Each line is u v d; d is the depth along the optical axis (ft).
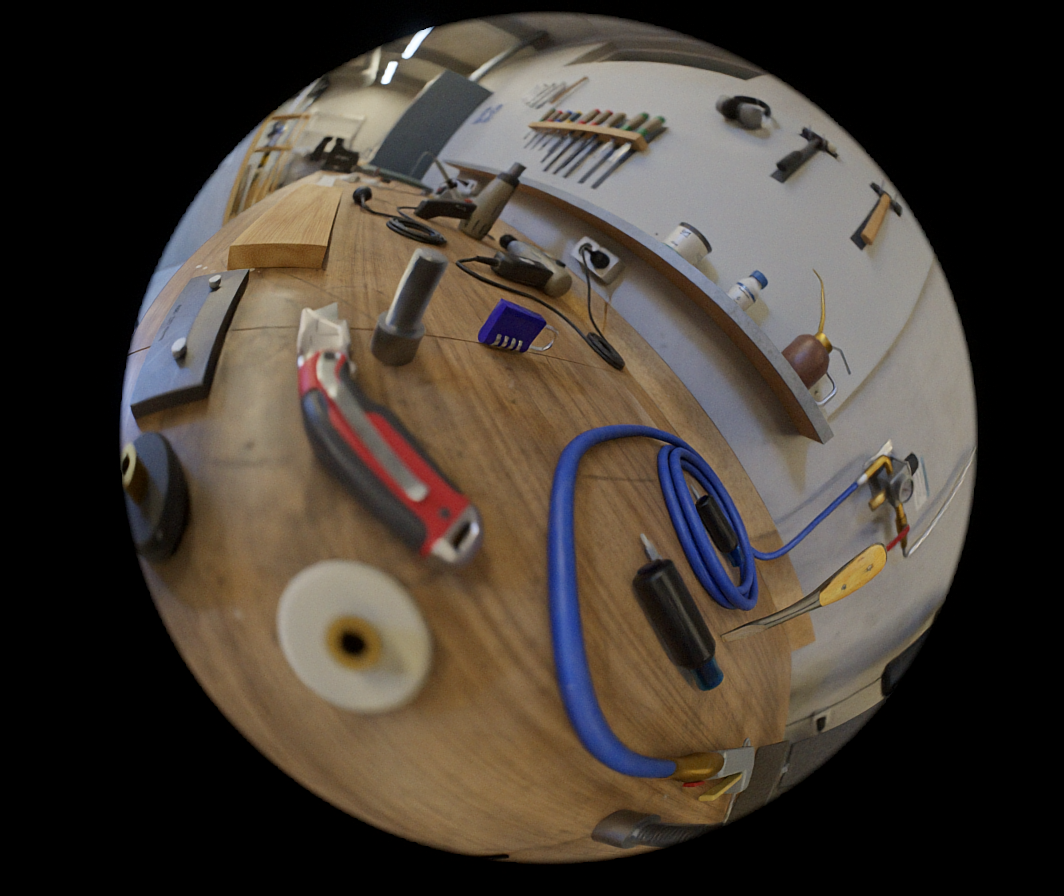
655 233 1.348
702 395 1.468
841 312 0.704
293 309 0.309
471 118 2.633
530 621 0.303
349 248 0.544
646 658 0.356
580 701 0.208
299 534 0.185
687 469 1.139
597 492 0.591
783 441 1.159
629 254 1.595
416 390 0.430
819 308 0.807
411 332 0.408
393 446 0.269
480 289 0.948
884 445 0.633
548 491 0.492
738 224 0.983
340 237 0.545
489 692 0.202
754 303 1.081
